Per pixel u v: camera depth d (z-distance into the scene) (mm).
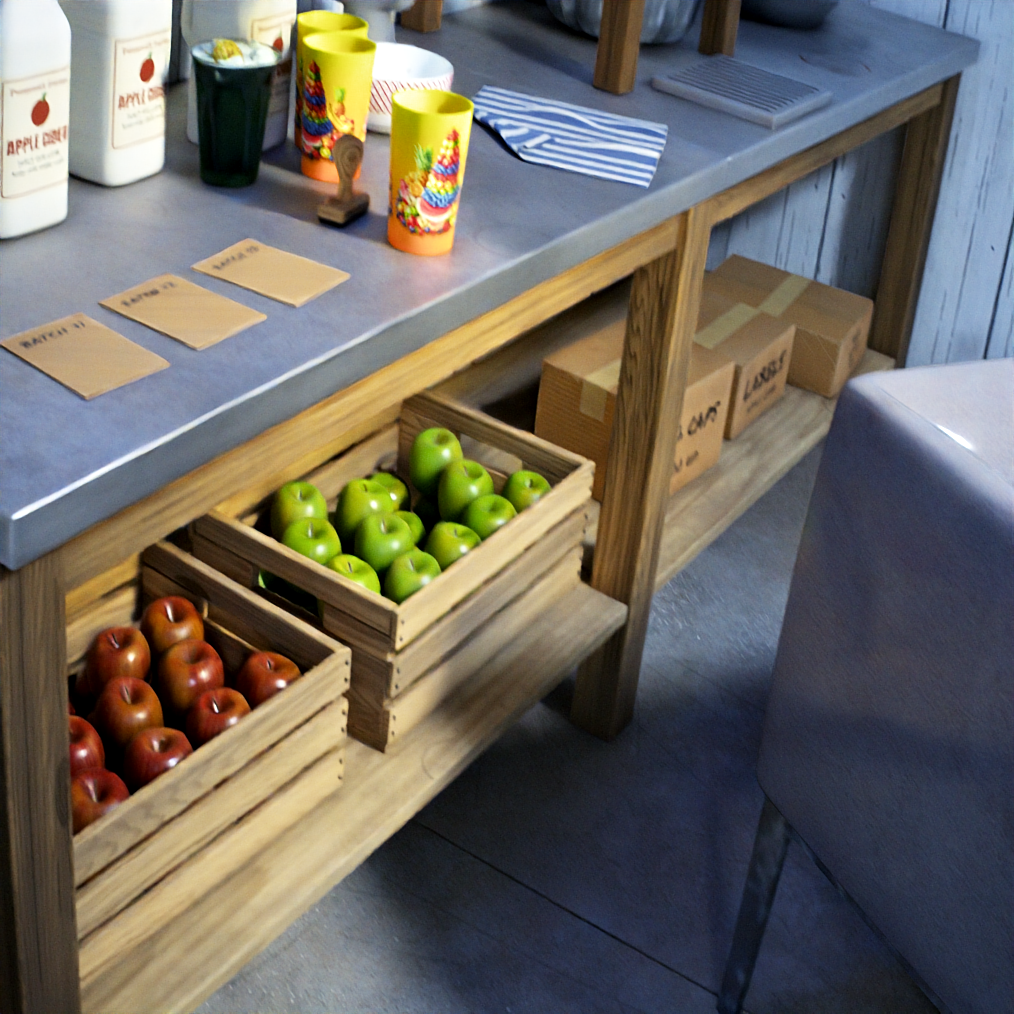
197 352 1293
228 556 1890
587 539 2317
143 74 1561
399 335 1410
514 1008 1823
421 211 1512
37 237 1455
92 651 1682
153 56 1566
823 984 1915
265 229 1538
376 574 1887
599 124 1974
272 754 1630
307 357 1312
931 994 1504
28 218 1447
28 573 1116
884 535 1485
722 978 1906
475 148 1832
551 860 2050
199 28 1668
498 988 1847
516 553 1992
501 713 1943
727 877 2064
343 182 1571
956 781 1418
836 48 2562
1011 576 1339
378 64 1905
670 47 2384
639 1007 1849
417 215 1515
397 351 1415
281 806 1673
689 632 2542
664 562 2293
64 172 1469
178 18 1888
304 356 1313
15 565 1065
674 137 1981
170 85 1901
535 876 2020
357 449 2197
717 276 2974
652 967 1908
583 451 2404
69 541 1168
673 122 2037
